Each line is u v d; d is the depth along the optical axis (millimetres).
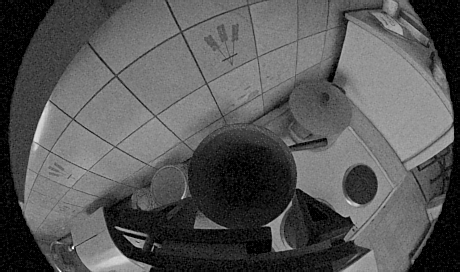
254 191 206
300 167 516
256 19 298
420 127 262
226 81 409
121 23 178
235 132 137
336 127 395
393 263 563
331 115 405
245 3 255
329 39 452
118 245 350
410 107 285
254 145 156
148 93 318
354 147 491
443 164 615
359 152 477
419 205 707
